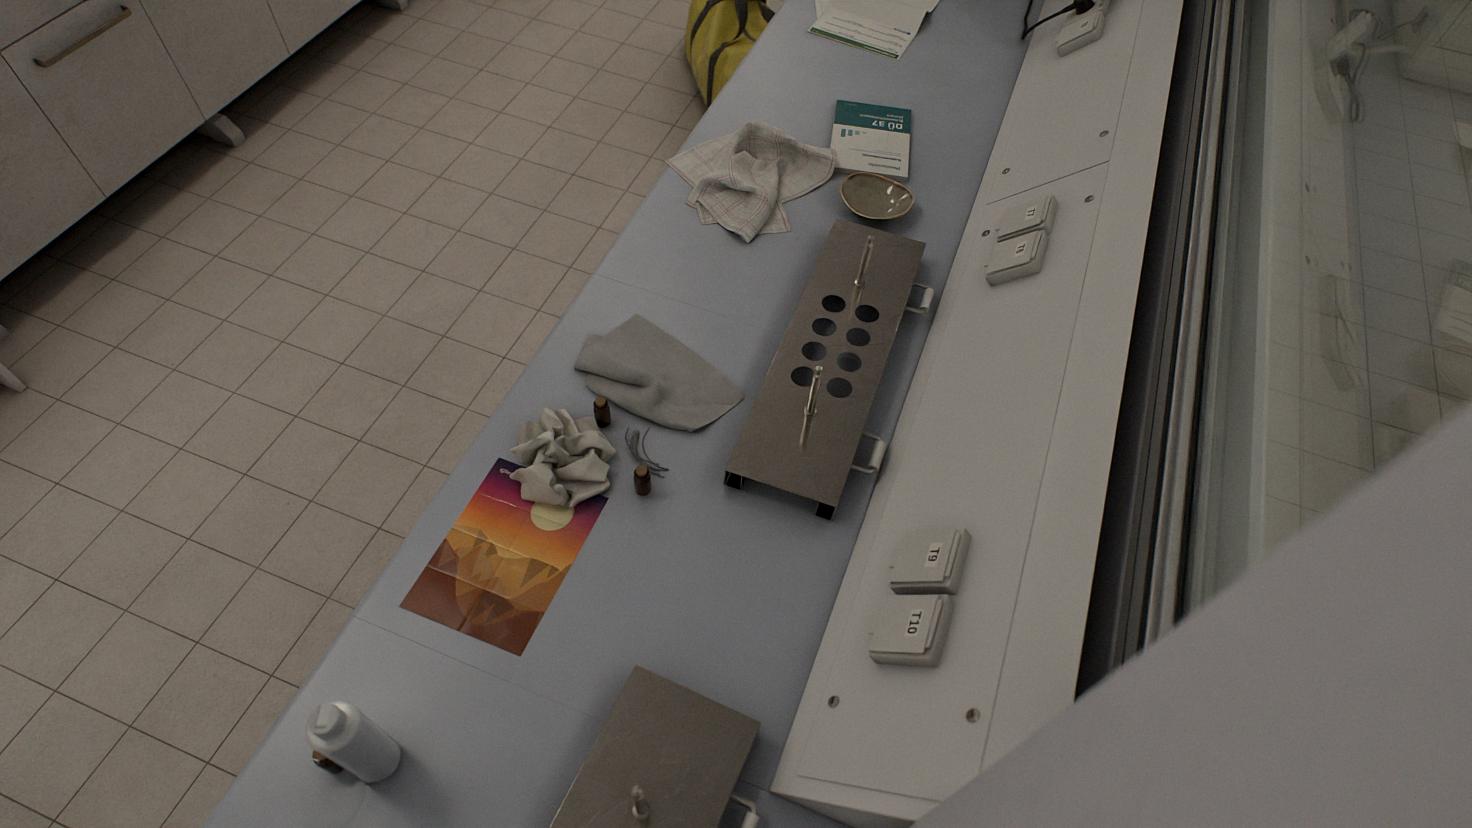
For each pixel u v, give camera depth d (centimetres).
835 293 129.4
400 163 281.6
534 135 293.8
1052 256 123.9
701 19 295.4
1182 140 141.1
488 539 107.1
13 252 222.5
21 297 239.7
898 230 144.6
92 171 235.1
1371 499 25.4
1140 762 34.8
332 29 323.8
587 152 290.1
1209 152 127.0
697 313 131.1
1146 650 38.3
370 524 205.1
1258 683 28.0
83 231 255.8
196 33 250.7
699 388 122.5
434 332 240.7
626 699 92.4
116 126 237.3
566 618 101.7
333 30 323.5
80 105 226.1
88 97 227.4
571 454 114.0
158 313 239.1
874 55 174.9
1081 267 117.9
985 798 56.6
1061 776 43.6
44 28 211.6
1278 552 29.7
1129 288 113.1
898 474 112.8
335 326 240.0
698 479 113.9
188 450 214.2
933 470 109.0
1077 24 165.7
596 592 103.8
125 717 176.6
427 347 237.4
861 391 118.7
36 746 172.4
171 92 249.5
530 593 103.2
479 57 318.6
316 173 276.5
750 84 166.6
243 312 241.1
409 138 289.2
